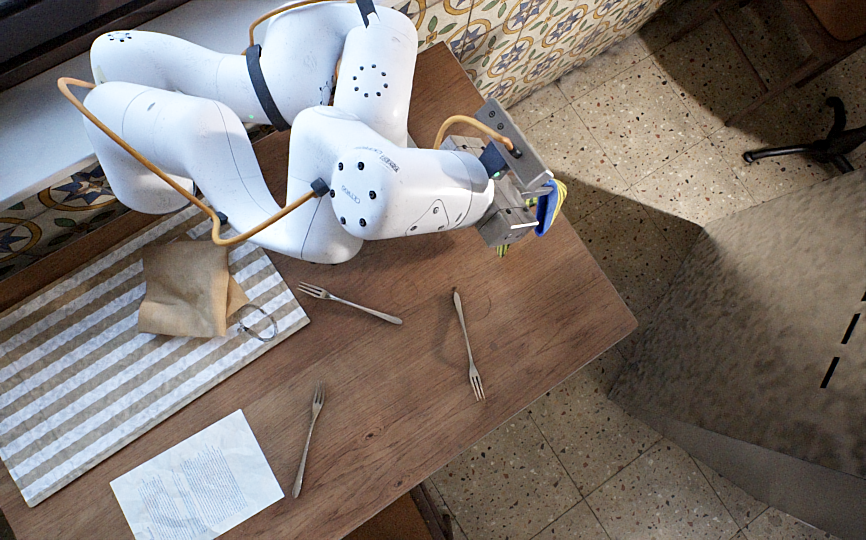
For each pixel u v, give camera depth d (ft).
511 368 2.723
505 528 4.884
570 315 2.800
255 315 2.644
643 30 5.946
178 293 2.597
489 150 1.370
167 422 2.534
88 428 2.486
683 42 5.964
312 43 1.856
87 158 2.155
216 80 1.849
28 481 2.425
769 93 5.114
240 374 2.601
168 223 2.686
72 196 2.502
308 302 2.692
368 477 2.569
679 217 5.584
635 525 4.991
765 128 5.862
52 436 2.466
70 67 2.207
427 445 2.620
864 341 2.715
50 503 2.429
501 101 5.271
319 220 1.284
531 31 4.042
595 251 5.436
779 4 6.168
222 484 2.505
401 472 2.587
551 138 5.615
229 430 2.550
